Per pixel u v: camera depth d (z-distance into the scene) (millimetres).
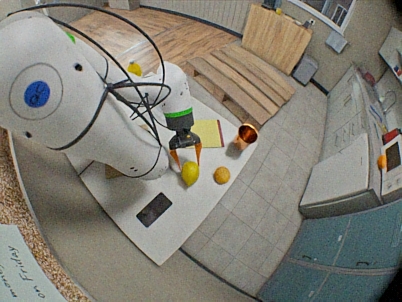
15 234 110
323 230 763
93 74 131
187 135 520
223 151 699
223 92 1604
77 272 180
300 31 1370
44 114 88
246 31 2015
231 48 1988
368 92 873
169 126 523
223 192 616
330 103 1656
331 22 1090
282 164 1416
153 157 337
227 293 635
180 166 669
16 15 67
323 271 460
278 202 1244
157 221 566
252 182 1347
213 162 676
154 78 472
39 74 70
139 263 409
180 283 456
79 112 118
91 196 601
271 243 1071
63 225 271
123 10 3485
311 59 1669
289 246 1031
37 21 57
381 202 321
